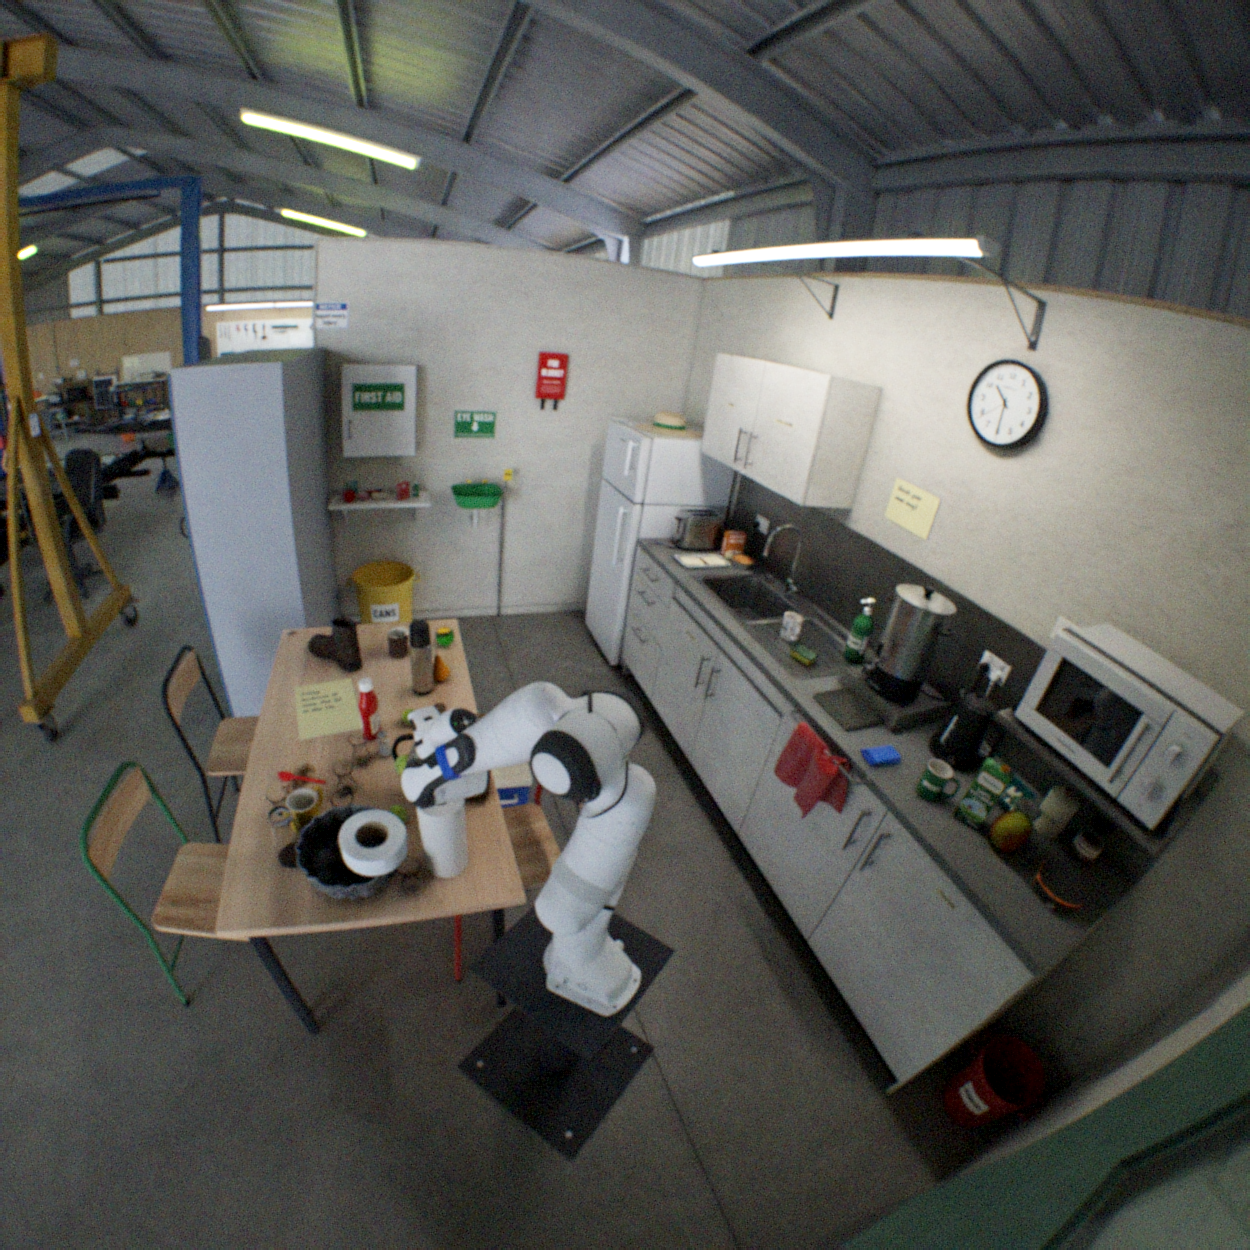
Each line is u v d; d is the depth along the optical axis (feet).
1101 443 4.161
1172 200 3.357
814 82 5.718
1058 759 3.725
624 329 10.771
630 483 10.008
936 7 3.439
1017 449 5.074
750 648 7.059
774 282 8.610
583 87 8.032
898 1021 4.569
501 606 13.023
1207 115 2.657
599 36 5.017
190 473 5.954
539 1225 3.429
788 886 6.425
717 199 10.883
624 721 2.791
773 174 9.194
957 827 4.518
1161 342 3.395
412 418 9.866
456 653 7.112
